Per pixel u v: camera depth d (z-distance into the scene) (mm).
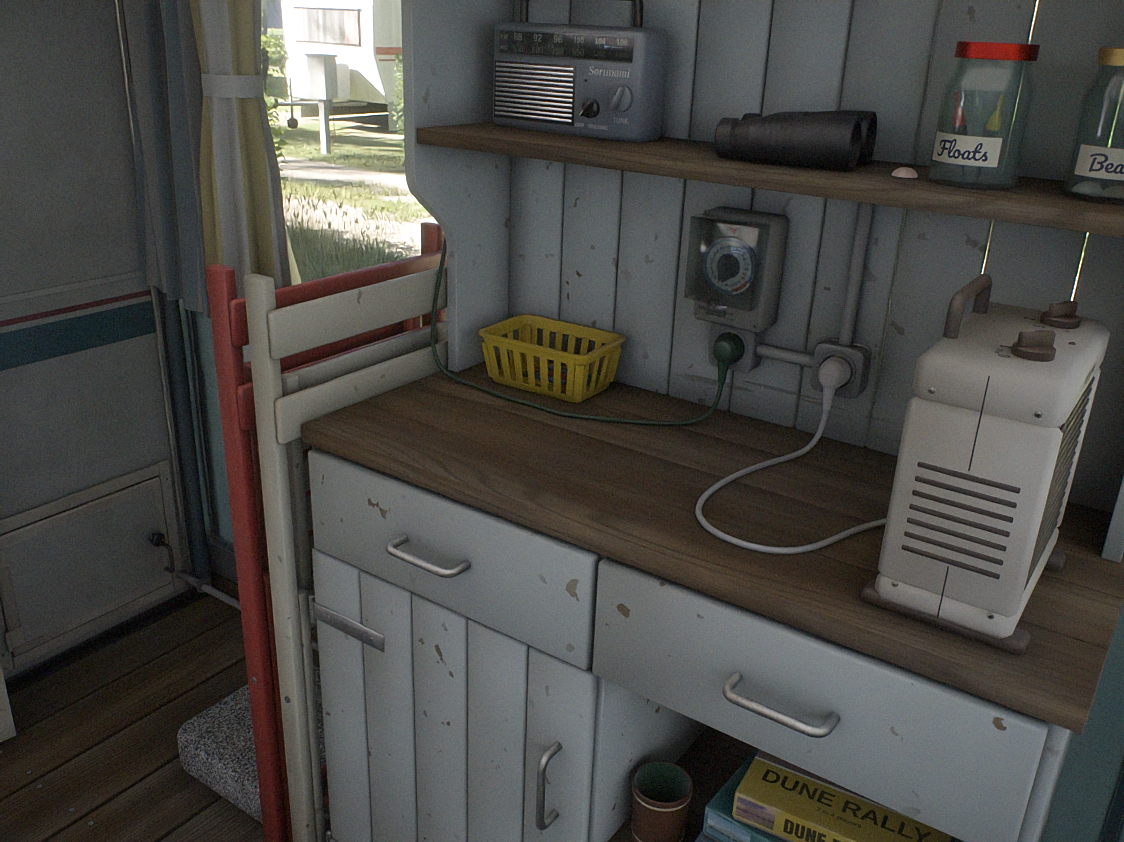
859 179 958
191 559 2299
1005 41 1001
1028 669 805
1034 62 991
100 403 2019
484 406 1300
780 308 1227
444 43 1234
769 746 939
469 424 1241
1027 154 1019
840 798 1083
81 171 1867
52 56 1772
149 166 1897
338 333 1242
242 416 1242
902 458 818
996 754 807
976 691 809
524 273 1442
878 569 864
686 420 1282
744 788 1092
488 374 1381
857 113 1048
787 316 1225
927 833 1041
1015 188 942
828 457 1188
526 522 1047
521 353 1442
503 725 1161
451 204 1319
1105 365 1036
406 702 1258
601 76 1170
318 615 1310
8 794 1737
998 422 765
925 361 785
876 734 867
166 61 1734
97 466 2049
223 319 1203
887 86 1078
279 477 1236
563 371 1399
